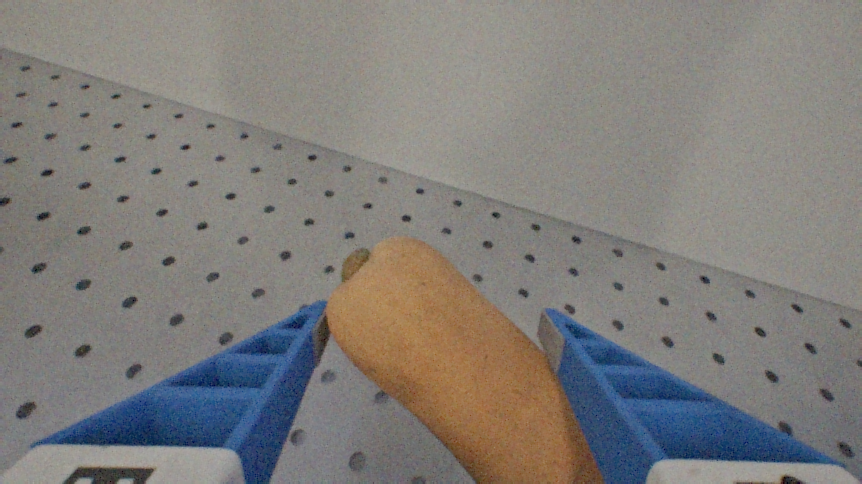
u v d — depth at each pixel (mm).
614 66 302
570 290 392
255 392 82
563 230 443
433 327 105
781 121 294
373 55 362
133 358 307
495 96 355
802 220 353
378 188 453
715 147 326
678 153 341
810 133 294
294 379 96
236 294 350
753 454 80
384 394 321
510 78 337
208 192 421
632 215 412
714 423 83
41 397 283
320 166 466
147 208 399
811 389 353
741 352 369
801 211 346
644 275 414
